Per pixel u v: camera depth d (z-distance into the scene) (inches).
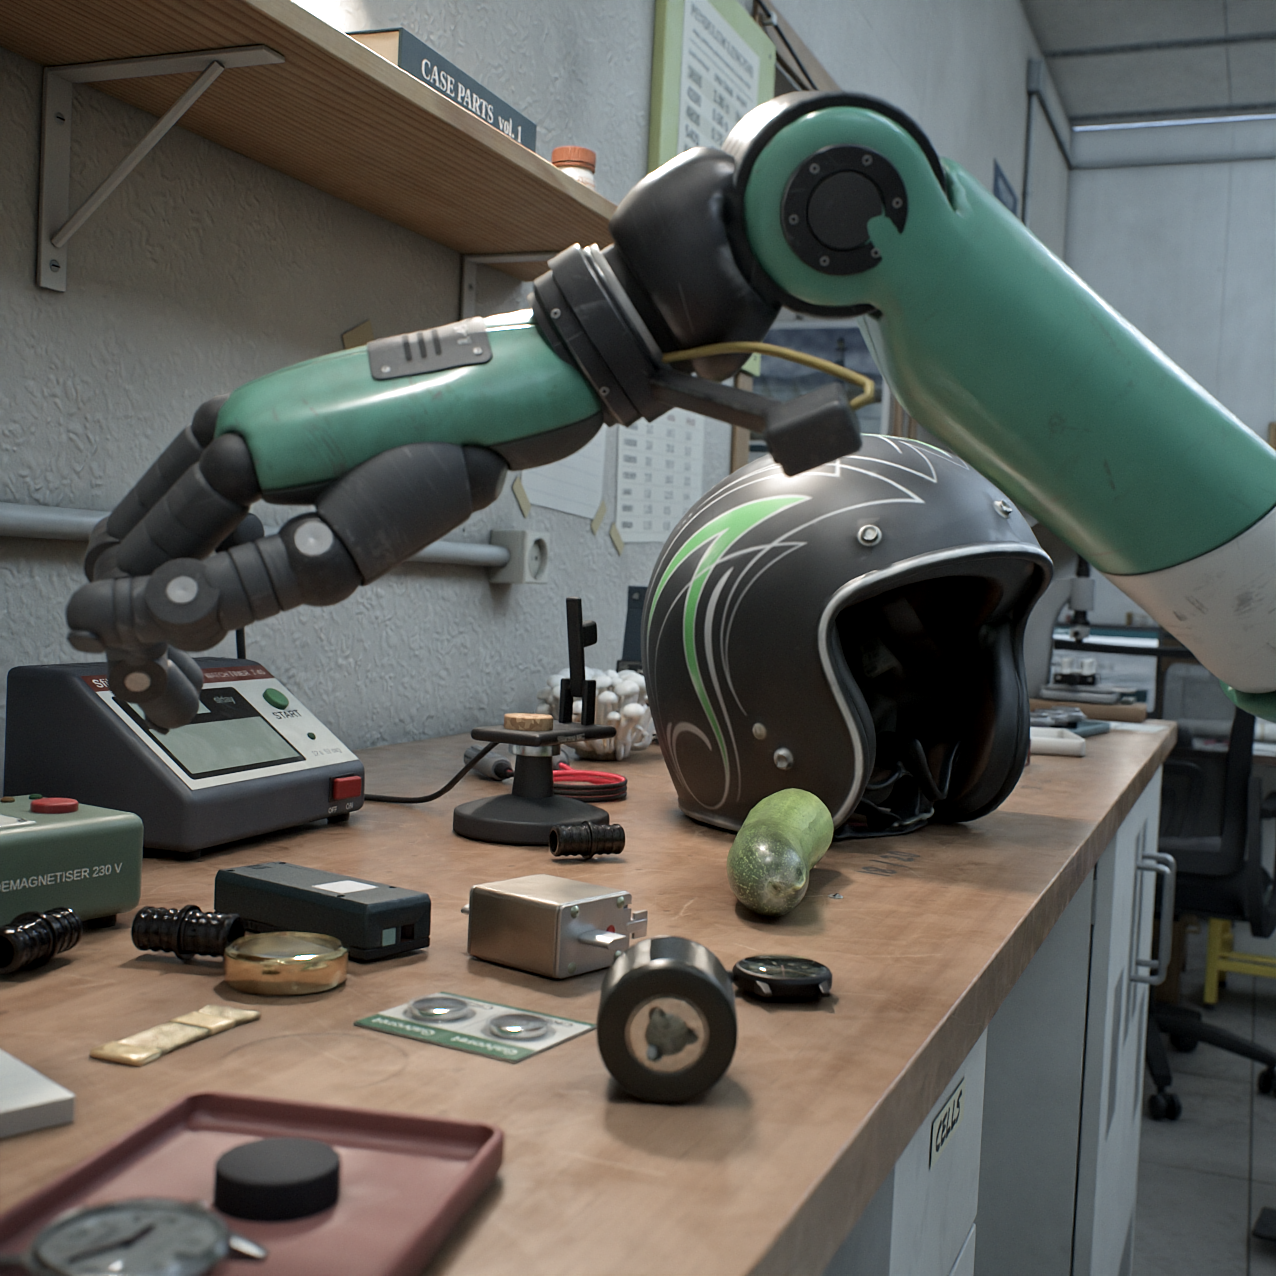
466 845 34.46
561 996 22.34
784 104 19.17
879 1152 18.44
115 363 40.72
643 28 72.20
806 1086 18.80
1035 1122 57.86
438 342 19.71
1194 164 207.98
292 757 35.08
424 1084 18.21
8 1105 16.02
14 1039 19.17
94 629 18.21
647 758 53.34
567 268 19.70
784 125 18.80
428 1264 13.47
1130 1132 74.65
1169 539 20.91
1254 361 205.58
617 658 73.74
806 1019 21.74
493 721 62.12
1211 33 176.20
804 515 36.01
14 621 37.95
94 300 39.86
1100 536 21.22
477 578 60.15
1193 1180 105.86
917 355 19.81
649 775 48.66
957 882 32.79
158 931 23.14
